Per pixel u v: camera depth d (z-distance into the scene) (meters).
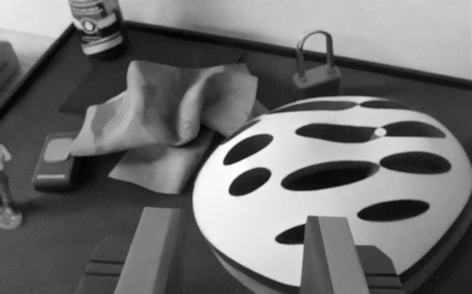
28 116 0.880
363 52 0.879
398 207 0.713
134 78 0.791
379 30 0.845
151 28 0.962
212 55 0.910
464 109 0.796
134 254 0.107
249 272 0.631
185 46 0.931
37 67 0.935
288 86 0.858
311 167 0.598
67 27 0.987
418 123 0.633
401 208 0.711
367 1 0.822
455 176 0.614
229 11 0.921
